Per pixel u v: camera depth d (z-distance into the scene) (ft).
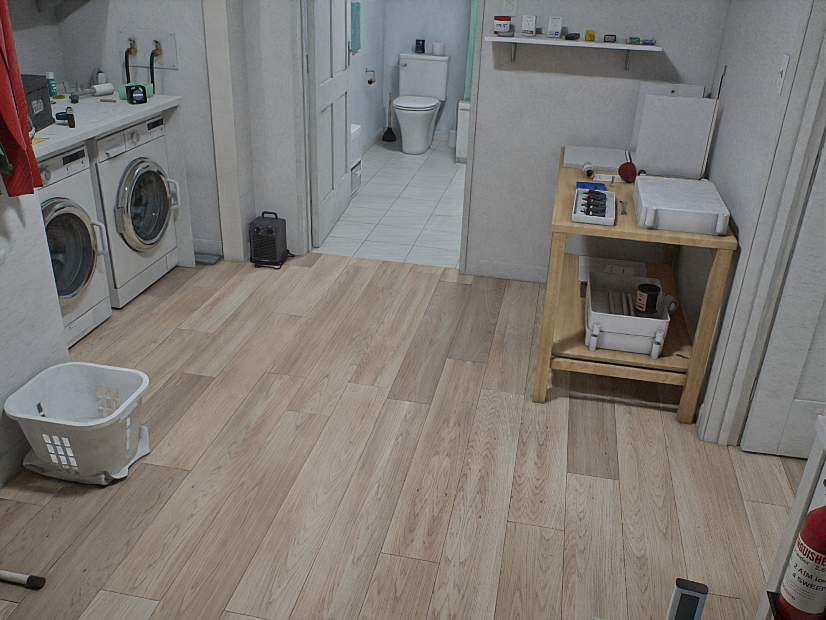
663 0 11.173
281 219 13.722
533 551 7.467
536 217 13.001
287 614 6.660
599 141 12.237
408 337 11.427
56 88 12.261
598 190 9.777
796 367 8.479
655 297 9.876
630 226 8.838
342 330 11.552
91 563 7.112
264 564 7.180
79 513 7.715
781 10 8.113
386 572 7.149
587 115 12.099
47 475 8.169
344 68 15.517
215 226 13.796
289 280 13.170
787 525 5.934
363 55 20.005
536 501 8.144
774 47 8.211
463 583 7.058
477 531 7.693
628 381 10.494
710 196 9.150
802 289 8.080
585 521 7.888
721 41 11.208
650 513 8.037
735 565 7.396
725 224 8.616
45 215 9.601
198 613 6.633
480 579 7.111
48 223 9.659
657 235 8.624
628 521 7.911
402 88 21.792
